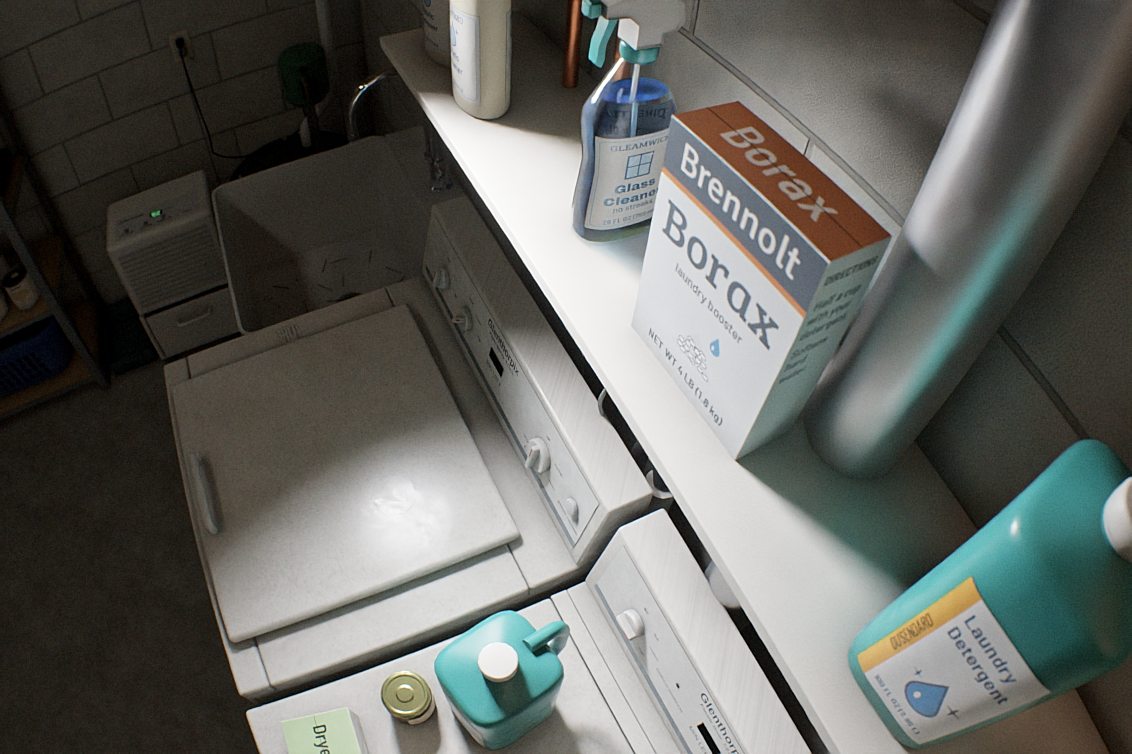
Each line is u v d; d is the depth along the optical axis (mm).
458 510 1120
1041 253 361
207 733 1668
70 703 1647
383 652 1028
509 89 853
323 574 1042
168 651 1798
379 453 1173
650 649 935
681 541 942
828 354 518
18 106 1747
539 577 1086
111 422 2249
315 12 2090
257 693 957
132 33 1807
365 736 920
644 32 557
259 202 1795
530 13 1041
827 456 585
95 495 2076
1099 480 307
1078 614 270
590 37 906
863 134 545
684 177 503
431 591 1063
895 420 511
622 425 1294
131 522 2033
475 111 859
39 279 1846
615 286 704
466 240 1264
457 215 1303
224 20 1949
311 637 1005
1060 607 277
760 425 556
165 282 2138
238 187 1729
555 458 1074
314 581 1034
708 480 580
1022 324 453
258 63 2136
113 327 2500
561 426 1045
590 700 971
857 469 574
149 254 2023
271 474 1138
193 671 1773
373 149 1847
